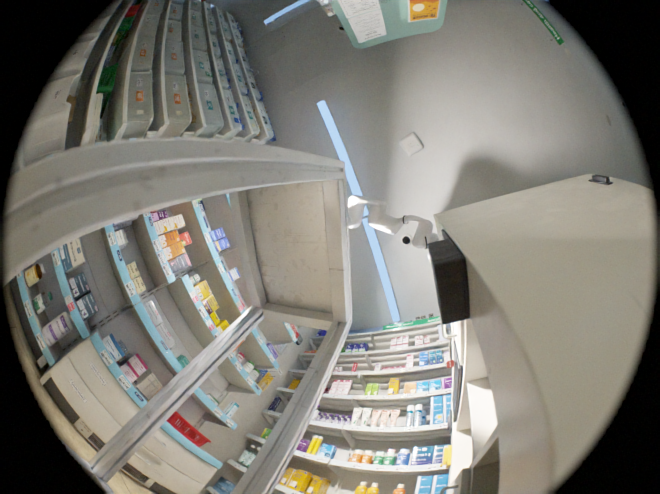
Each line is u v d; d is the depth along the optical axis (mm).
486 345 152
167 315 855
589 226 99
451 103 1254
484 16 596
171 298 907
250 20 1336
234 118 1132
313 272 533
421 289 1920
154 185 79
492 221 259
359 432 911
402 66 1255
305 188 463
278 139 1864
